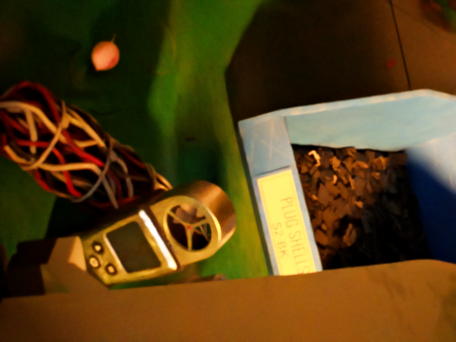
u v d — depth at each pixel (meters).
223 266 0.677
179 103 0.699
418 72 1.152
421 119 0.838
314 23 0.947
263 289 0.152
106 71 0.637
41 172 0.544
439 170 0.957
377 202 0.873
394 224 0.872
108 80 0.636
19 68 0.565
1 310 0.148
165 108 0.682
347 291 0.150
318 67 0.921
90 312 0.146
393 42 1.116
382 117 0.785
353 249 0.807
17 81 0.559
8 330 0.141
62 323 0.143
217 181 0.707
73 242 0.197
